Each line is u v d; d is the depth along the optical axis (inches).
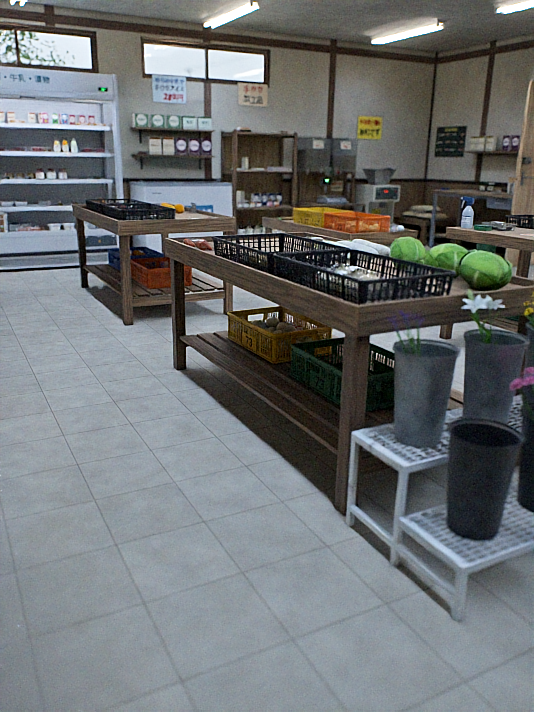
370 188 340.65
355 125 344.32
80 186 282.34
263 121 318.96
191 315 190.05
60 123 267.52
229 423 113.13
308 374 107.33
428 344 76.65
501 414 78.46
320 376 104.22
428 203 377.65
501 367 75.89
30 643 61.38
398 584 70.88
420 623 64.95
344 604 67.54
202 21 286.89
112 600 67.55
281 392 106.75
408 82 352.26
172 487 90.88
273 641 62.19
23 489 89.65
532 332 82.81
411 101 356.74
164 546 77.07
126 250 171.23
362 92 340.56
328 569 73.27
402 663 59.74
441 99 357.45
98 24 271.33
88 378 134.79
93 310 194.17
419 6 252.33
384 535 74.88
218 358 123.21
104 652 60.46
